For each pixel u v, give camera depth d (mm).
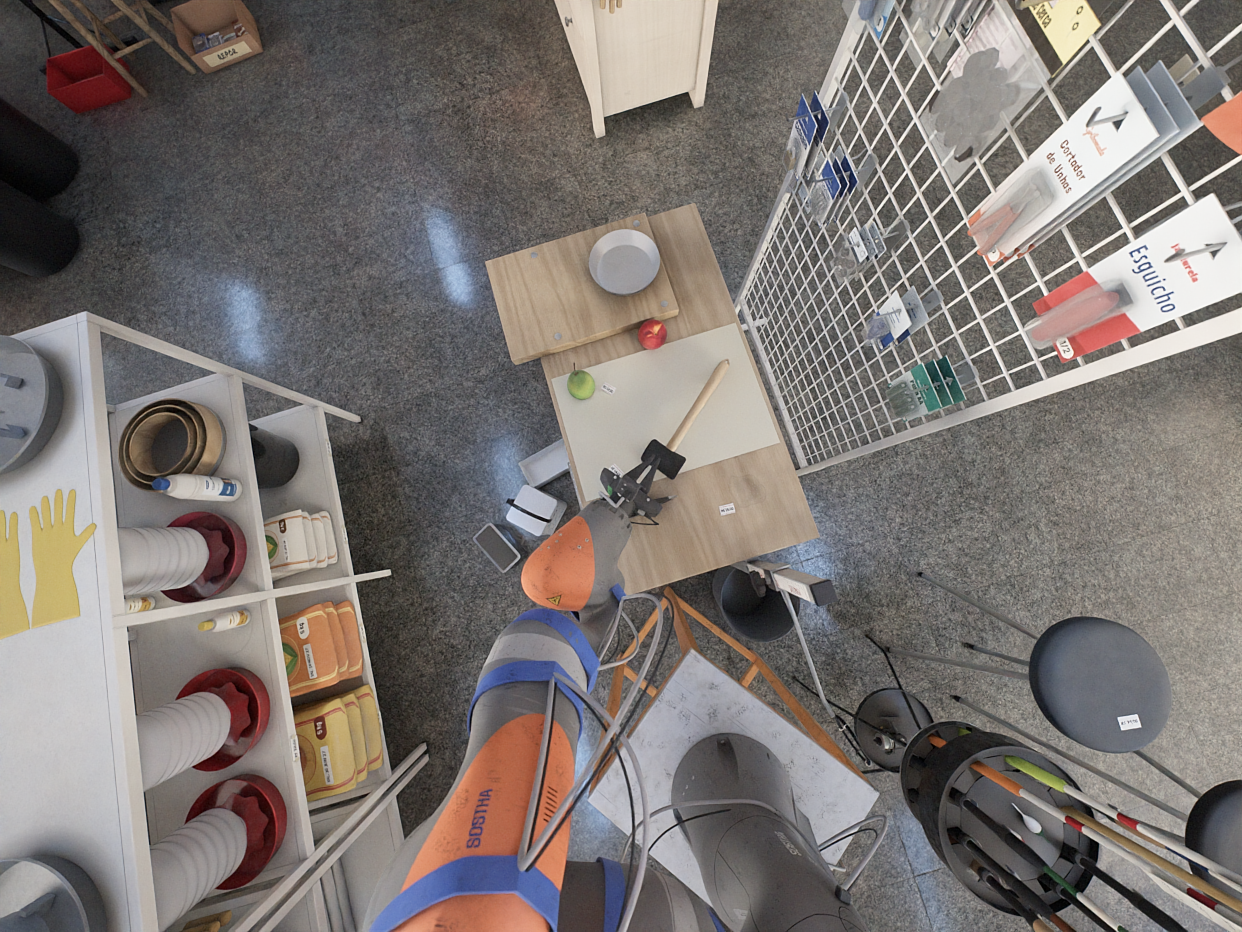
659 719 803
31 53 2323
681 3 1611
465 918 261
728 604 1670
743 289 1474
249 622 1161
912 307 711
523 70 2122
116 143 2189
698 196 1960
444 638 1710
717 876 575
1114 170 385
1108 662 982
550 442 1814
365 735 1382
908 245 1869
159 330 2001
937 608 1631
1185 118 357
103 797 774
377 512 1806
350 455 1852
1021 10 417
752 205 1938
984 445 1717
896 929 1474
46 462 885
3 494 879
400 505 1805
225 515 1212
